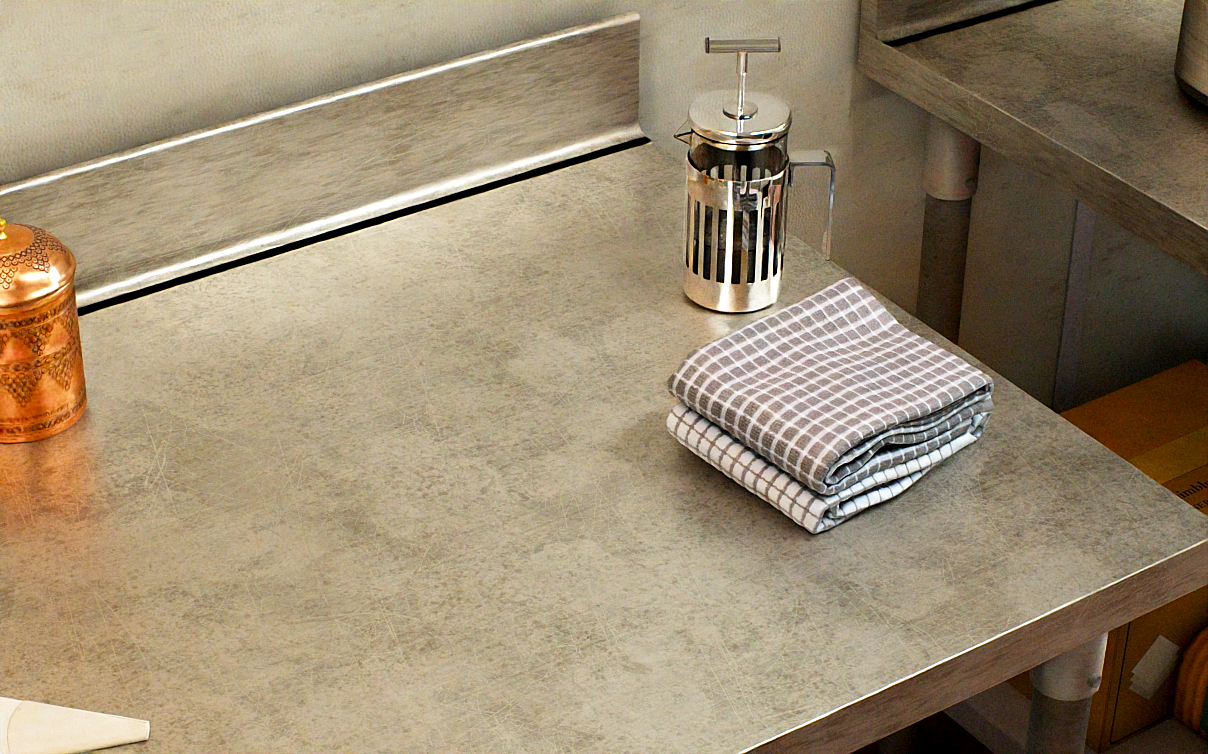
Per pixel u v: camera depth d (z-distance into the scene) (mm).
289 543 1624
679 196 2021
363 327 1848
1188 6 2109
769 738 1469
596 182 2039
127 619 1555
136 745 1456
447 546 1624
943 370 1692
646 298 1887
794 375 1672
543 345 1830
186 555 1612
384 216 1989
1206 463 2462
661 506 1664
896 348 1714
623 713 1487
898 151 2355
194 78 1885
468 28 2009
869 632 1553
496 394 1775
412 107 1973
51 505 1656
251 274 1911
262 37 1903
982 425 1728
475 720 1480
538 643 1541
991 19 2270
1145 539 1637
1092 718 2393
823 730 1493
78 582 1586
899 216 2397
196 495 1668
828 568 1608
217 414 1750
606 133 2097
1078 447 1726
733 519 1652
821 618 1565
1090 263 2595
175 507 1656
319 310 1868
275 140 1914
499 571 1602
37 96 1816
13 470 1689
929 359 1704
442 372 1798
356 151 1962
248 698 1494
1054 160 2076
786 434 1622
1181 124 2099
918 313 2366
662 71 2145
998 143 2131
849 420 1625
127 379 1786
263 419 1745
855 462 1629
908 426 1651
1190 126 2096
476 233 1967
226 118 1918
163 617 1558
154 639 1539
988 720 2448
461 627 1554
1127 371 2717
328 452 1712
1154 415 2535
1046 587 1593
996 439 1734
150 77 1863
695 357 1684
